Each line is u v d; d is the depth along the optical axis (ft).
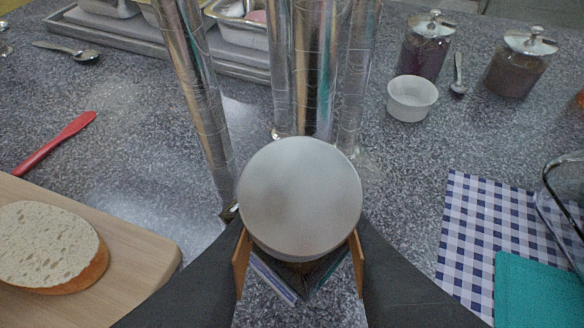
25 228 1.213
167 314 0.269
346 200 0.345
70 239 1.181
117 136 1.729
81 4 2.335
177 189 1.509
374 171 1.570
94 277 1.154
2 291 1.155
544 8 8.617
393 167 1.585
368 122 1.787
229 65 1.992
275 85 1.449
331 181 0.351
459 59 2.147
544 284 1.214
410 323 0.250
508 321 1.134
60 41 2.333
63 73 2.088
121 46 2.236
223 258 0.340
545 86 1.978
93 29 2.361
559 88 1.965
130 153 1.652
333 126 1.769
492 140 1.696
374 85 1.995
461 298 1.190
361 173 1.563
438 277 1.238
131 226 1.315
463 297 1.192
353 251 0.390
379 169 1.578
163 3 0.682
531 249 1.311
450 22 1.890
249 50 2.071
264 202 0.339
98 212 1.357
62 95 1.948
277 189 0.344
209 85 0.862
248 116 1.823
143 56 2.208
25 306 1.122
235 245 0.366
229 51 2.064
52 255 1.145
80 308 1.117
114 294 1.145
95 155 1.644
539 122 1.780
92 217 1.342
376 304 0.279
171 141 1.703
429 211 1.427
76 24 2.408
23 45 2.301
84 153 1.653
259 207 0.337
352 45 1.179
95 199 1.476
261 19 2.187
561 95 1.924
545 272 1.242
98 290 1.155
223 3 2.072
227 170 1.118
